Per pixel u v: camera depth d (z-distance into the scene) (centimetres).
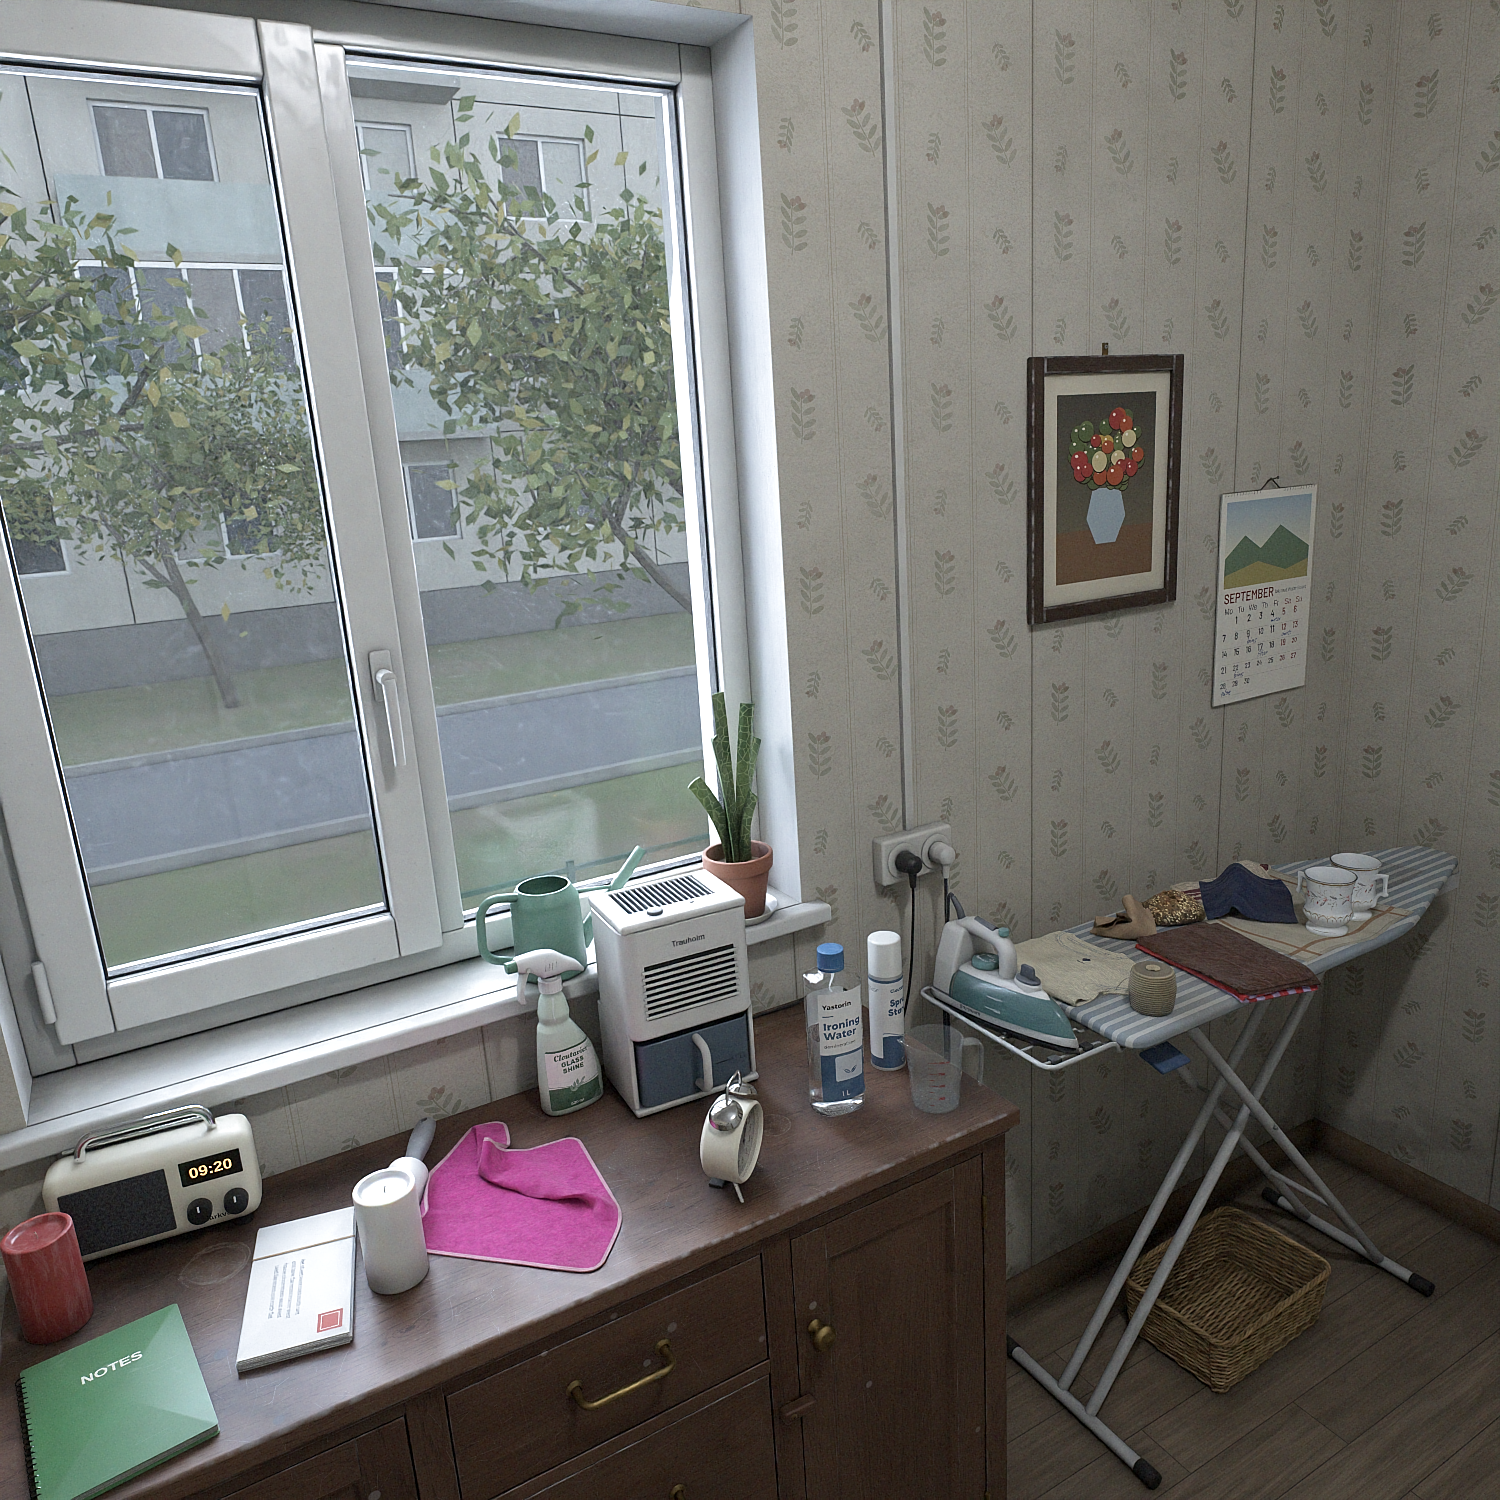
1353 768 250.4
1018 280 182.5
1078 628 204.2
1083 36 179.7
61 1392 112.2
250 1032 152.7
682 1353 132.4
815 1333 139.6
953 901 183.7
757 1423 140.6
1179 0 188.1
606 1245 129.6
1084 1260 238.6
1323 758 249.5
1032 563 193.4
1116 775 216.7
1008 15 172.0
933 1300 153.2
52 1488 101.4
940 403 179.4
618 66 156.1
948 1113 151.3
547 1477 126.0
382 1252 122.9
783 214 159.6
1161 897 207.3
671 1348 131.4
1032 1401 208.1
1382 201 223.3
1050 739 206.0
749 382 169.5
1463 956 236.4
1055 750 207.2
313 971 156.7
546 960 151.8
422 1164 140.8
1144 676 215.4
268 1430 107.5
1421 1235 243.6
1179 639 218.3
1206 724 227.2
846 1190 138.3
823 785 182.2
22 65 124.4
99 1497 101.5
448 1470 119.3
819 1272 141.0
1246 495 218.6
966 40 169.1
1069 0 177.1
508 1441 122.5
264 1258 129.6
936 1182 148.5
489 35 147.1
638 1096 154.2
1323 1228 245.1
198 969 149.0
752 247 162.1
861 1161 142.3
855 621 179.2
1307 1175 213.5
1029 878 210.2
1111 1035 169.5
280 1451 107.7
